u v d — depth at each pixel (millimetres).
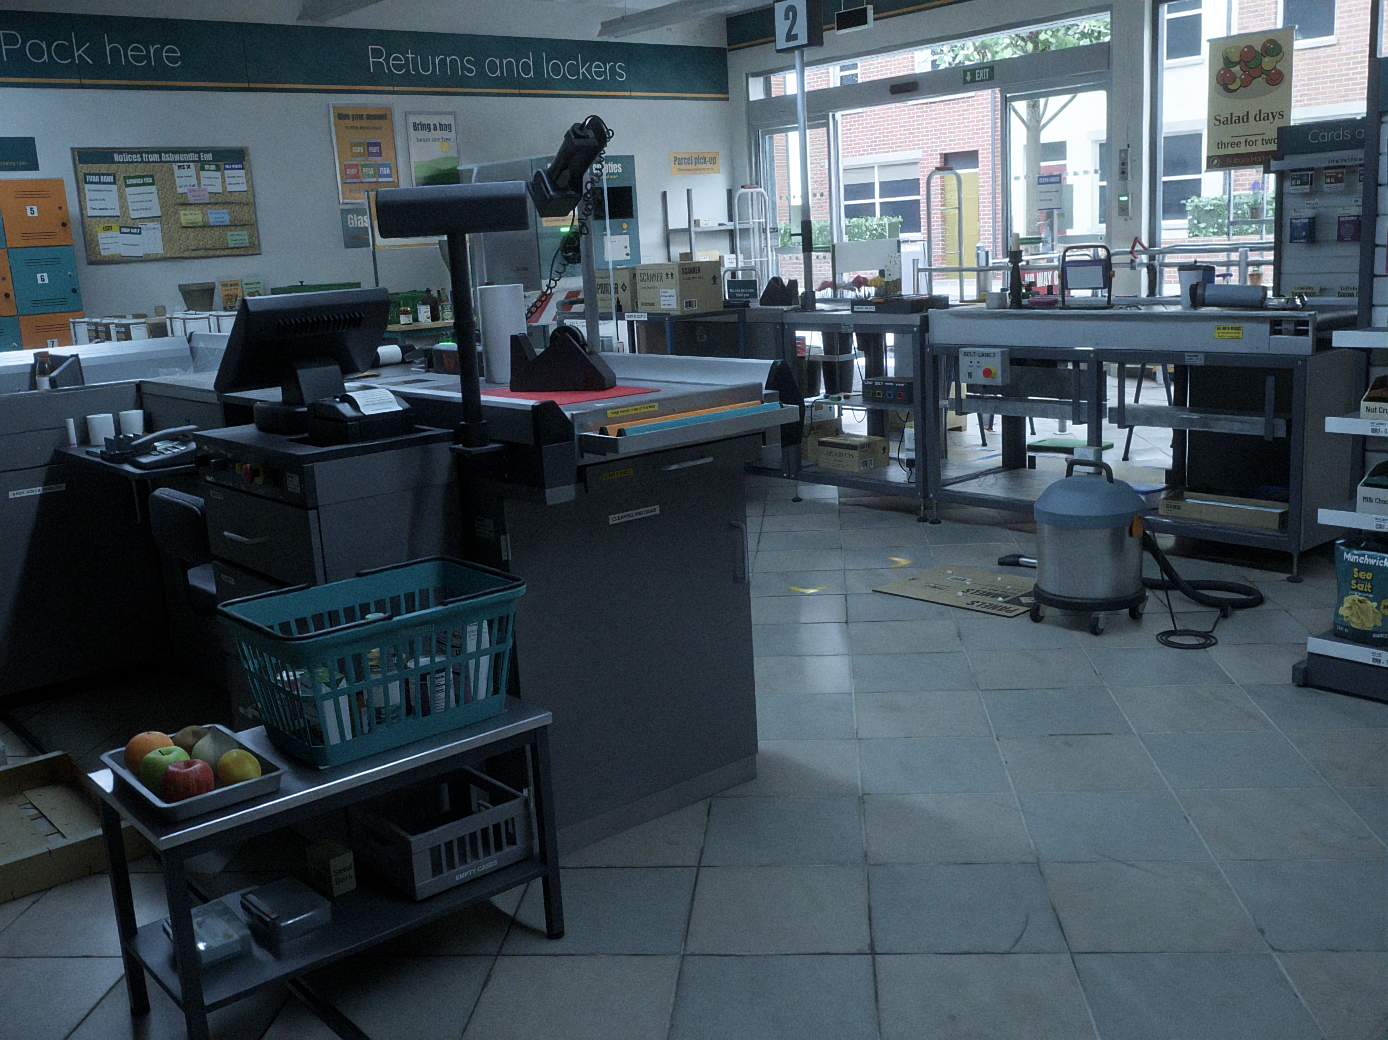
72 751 3538
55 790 3261
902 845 2726
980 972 2253
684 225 12504
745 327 6086
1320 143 6163
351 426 2522
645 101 12046
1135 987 2183
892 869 2628
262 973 2105
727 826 2861
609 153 11865
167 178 9463
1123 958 2269
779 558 5145
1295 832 2681
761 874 2640
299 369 2728
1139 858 2613
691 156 12453
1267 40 8785
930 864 2643
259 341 2647
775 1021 2149
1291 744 3118
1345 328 4687
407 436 2564
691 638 2901
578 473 2676
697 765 2958
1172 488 5117
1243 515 4606
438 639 2397
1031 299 5464
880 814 2874
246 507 2669
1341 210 6057
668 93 12181
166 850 1955
